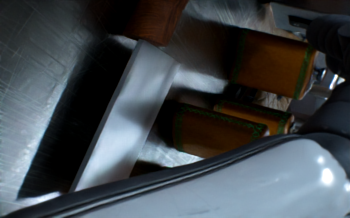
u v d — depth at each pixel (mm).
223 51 750
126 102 487
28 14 353
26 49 366
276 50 761
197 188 124
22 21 350
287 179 126
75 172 503
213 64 734
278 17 853
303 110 2742
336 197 129
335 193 128
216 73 761
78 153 494
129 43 497
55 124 439
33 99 398
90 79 460
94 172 485
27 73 378
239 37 769
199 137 674
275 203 124
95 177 491
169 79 559
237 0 717
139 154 627
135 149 552
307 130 147
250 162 129
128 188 125
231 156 133
